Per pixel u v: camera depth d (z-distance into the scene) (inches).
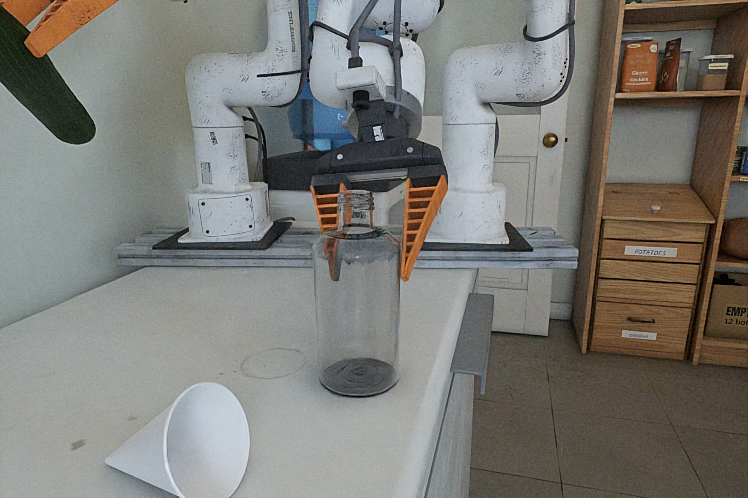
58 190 28.84
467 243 29.48
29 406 16.08
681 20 84.33
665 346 87.06
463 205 29.03
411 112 19.30
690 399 75.30
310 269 29.80
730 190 90.60
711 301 83.50
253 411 15.63
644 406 73.70
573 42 25.33
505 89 27.29
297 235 33.05
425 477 14.04
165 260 30.75
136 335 21.18
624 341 88.71
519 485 58.54
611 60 78.21
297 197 47.10
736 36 75.86
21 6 15.50
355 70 16.83
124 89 33.25
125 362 18.87
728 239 80.11
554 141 84.11
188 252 30.50
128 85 33.57
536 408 73.62
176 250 30.52
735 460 62.14
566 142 95.75
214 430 13.33
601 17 88.83
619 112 92.03
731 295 82.53
